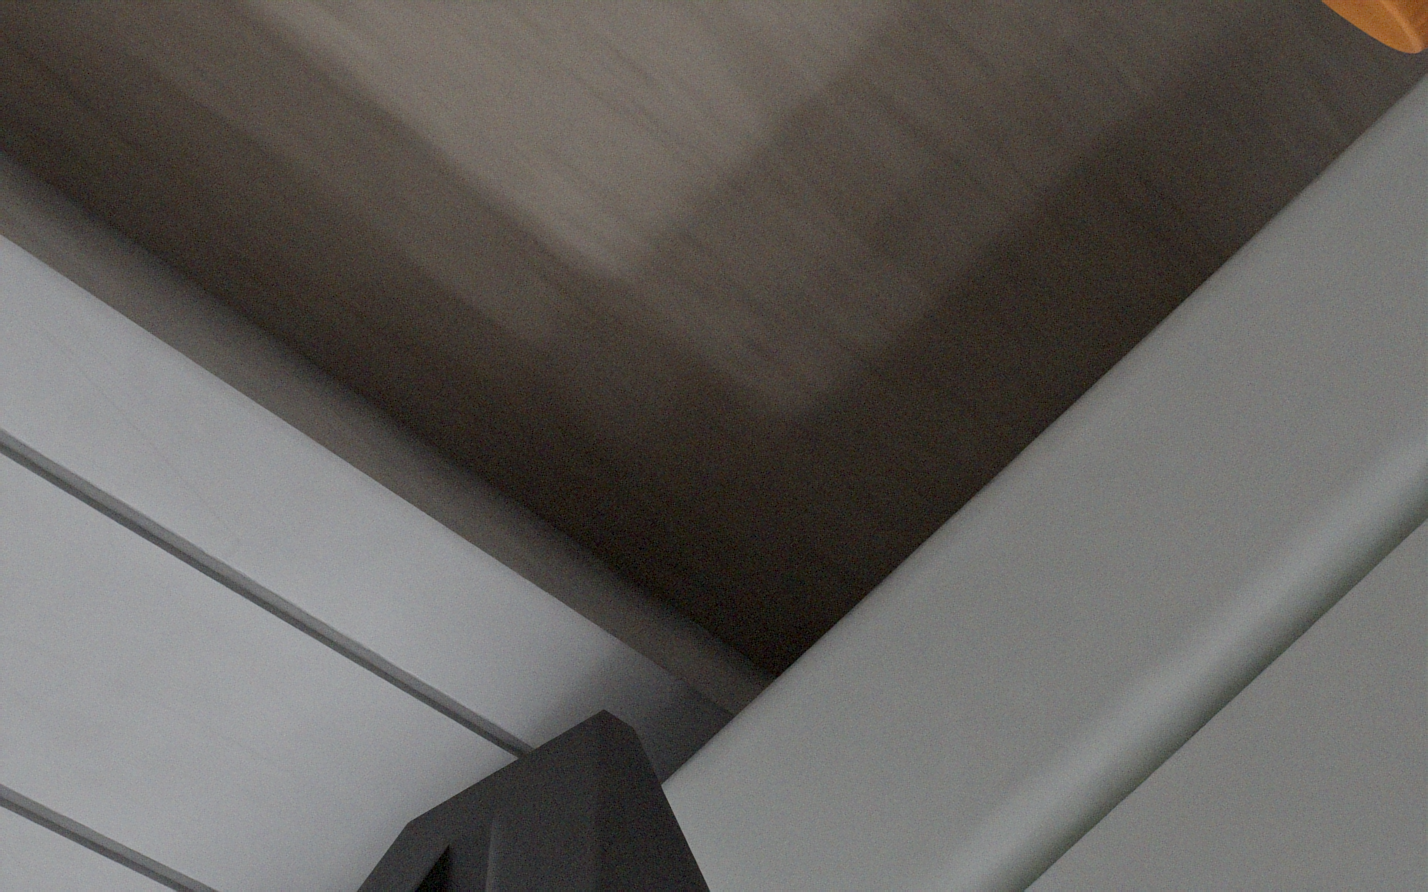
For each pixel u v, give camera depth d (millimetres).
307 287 555
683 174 581
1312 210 523
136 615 493
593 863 117
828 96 587
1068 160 626
